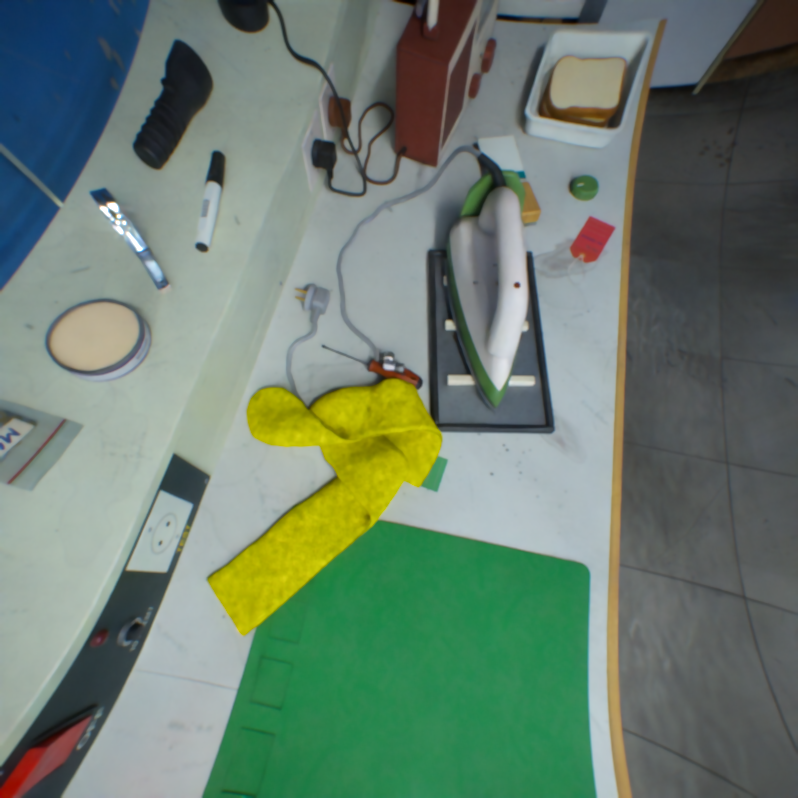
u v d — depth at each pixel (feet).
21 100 1.585
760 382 5.170
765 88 6.697
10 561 1.227
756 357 5.285
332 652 1.554
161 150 1.697
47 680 1.138
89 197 1.679
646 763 3.878
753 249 5.842
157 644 1.563
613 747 1.496
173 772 1.452
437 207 2.319
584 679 1.543
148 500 1.309
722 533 4.544
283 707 1.493
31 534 1.249
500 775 1.447
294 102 1.901
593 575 1.674
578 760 1.469
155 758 1.463
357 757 1.451
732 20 6.218
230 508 1.735
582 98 2.474
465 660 1.554
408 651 1.560
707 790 3.869
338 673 1.531
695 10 6.135
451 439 1.857
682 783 3.864
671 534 4.525
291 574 1.611
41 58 1.645
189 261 1.594
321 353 1.992
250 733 1.469
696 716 4.004
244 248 1.621
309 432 1.735
